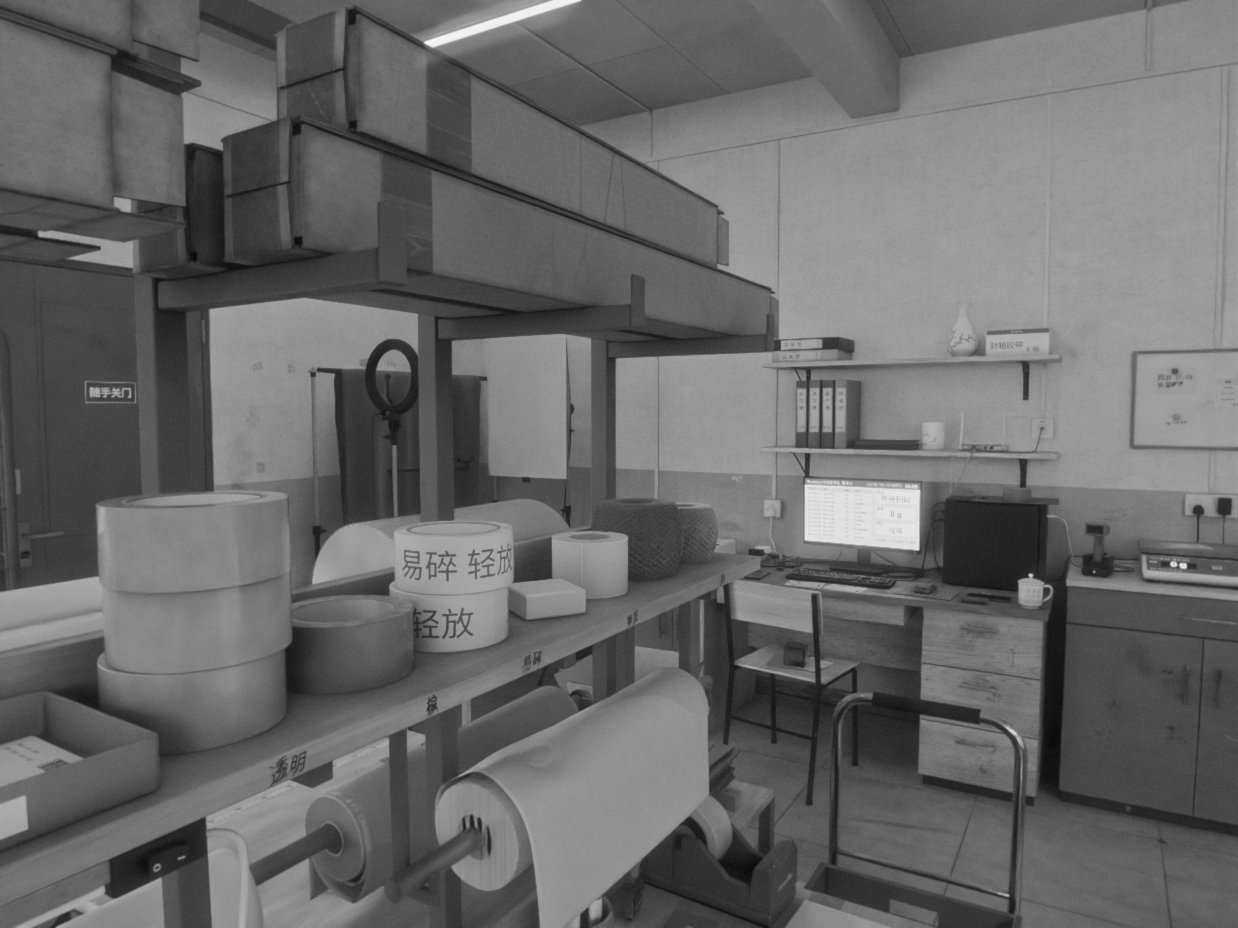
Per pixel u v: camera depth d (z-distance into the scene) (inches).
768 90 158.10
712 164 165.02
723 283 37.53
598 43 139.84
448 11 128.18
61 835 14.57
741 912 41.44
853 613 127.12
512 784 28.71
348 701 21.67
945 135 142.08
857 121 149.20
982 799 119.65
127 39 14.50
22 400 113.88
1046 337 128.64
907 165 145.67
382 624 22.79
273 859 35.41
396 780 26.70
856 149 150.13
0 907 13.54
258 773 17.77
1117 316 130.30
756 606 124.76
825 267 154.39
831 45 119.68
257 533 18.84
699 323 35.47
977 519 128.92
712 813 43.91
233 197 18.87
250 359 144.52
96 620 26.86
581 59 146.27
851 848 106.44
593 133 179.06
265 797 54.72
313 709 21.07
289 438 152.10
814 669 124.85
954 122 141.19
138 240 20.64
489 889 28.73
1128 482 130.81
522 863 28.37
